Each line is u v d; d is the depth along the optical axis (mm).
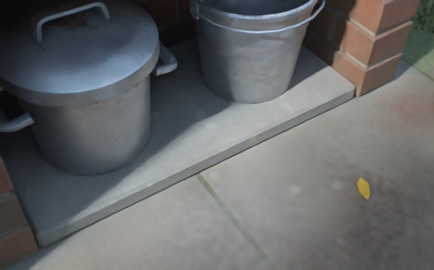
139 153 964
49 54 791
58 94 763
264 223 916
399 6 1003
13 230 814
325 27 1128
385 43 1056
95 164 914
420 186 973
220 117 1041
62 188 919
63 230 879
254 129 1018
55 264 863
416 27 1299
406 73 1192
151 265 860
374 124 1082
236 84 1028
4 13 961
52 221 873
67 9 805
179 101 1073
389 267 861
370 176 989
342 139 1053
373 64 1087
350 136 1059
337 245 887
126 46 810
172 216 925
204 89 1098
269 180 981
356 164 1009
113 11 869
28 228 824
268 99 1068
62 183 927
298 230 906
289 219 922
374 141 1050
